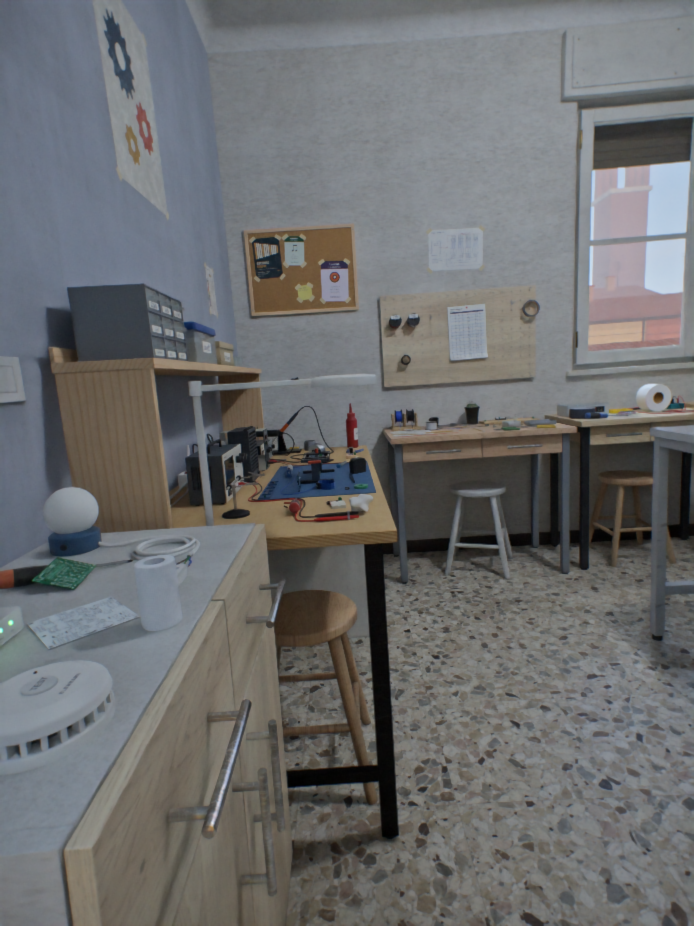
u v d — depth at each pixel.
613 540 2.811
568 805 1.328
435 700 1.763
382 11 2.663
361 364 3.039
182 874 0.483
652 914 1.073
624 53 2.758
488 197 2.905
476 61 2.802
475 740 1.567
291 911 1.113
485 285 2.978
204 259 2.399
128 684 0.500
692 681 1.797
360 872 1.185
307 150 2.858
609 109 2.872
